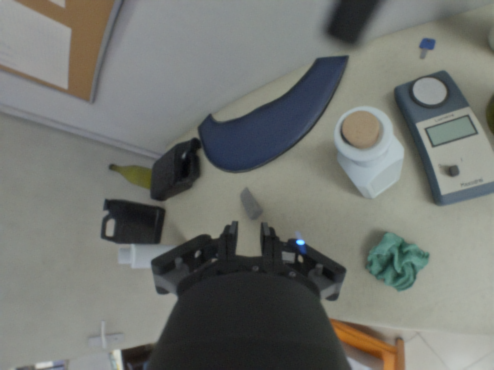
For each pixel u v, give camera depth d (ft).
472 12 0.355
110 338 1.585
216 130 1.409
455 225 0.412
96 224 1.839
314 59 0.922
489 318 0.263
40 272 1.199
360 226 0.641
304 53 0.889
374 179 0.425
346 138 0.343
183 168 1.447
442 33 0.459
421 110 0.473
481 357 1.098
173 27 0.718
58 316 1.215
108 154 2.059
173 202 1.710
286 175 0.919
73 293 1.432
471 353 1.207
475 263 0.340
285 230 0.859
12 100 0.911
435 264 0.431
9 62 0.555
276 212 0.914
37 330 0.990
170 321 0.165
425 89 0.459
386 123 0.309
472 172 0.346
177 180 1.372
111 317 1.700
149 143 2.153
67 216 1.568
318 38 0.775
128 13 0.585
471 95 0.398
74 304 1.402
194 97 1.325
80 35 0.593
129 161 2.294
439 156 0.423
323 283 0.341
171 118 1.612
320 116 0.835
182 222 1.517
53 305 1.212
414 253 0.479
